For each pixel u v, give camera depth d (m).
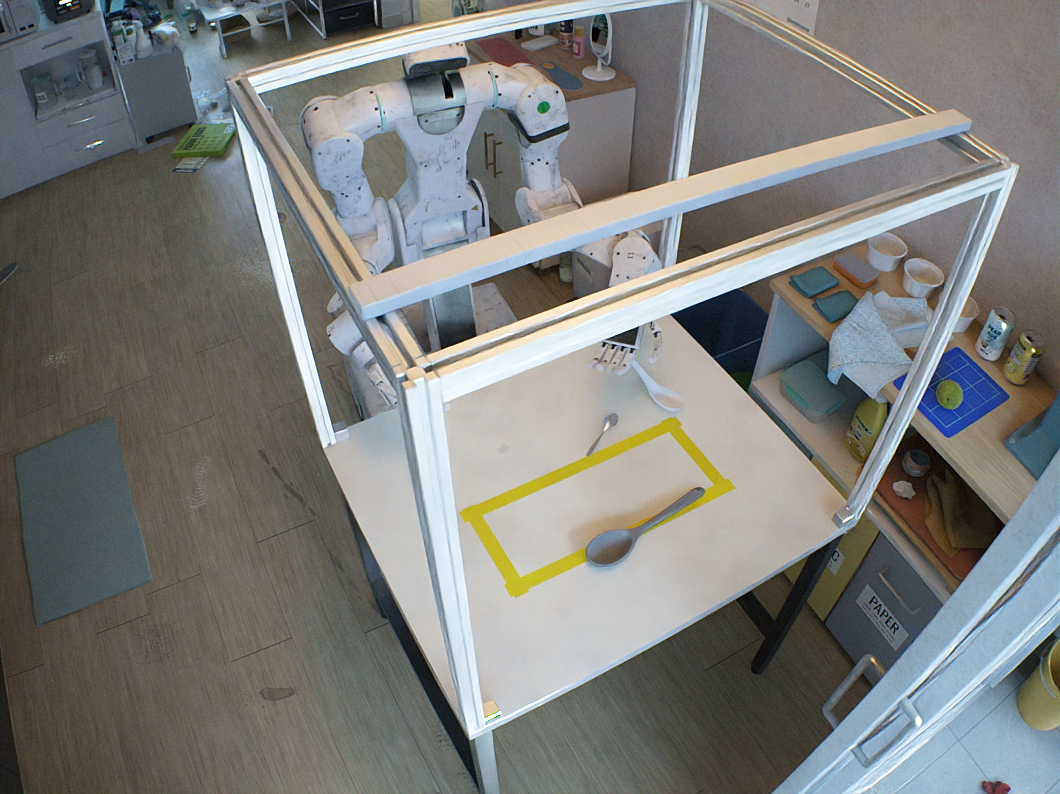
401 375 0.638
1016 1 1.281
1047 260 1.473
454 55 1.460
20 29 3.171
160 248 3.332
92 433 2.604
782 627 1.819
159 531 2.344
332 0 4.683
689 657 2.077
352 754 1.896
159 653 2.065
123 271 3.230
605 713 1.976
